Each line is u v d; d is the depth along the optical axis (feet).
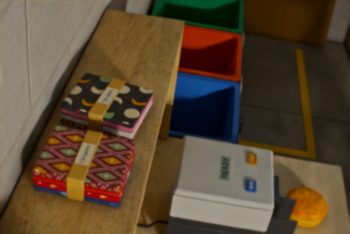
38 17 2.635
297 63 12.236
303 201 4.358
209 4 8.105
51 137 2.811
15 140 2.611
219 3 8.073
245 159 4.002
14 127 2.563
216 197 3.670
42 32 2.751
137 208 2.685
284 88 11.346
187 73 6.233
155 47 3.938
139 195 2.757
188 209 3.768
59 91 3.339
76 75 3.541
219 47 7.189
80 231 2.523
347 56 12.834
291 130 10.215
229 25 8.270
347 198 8.891
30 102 2.760
